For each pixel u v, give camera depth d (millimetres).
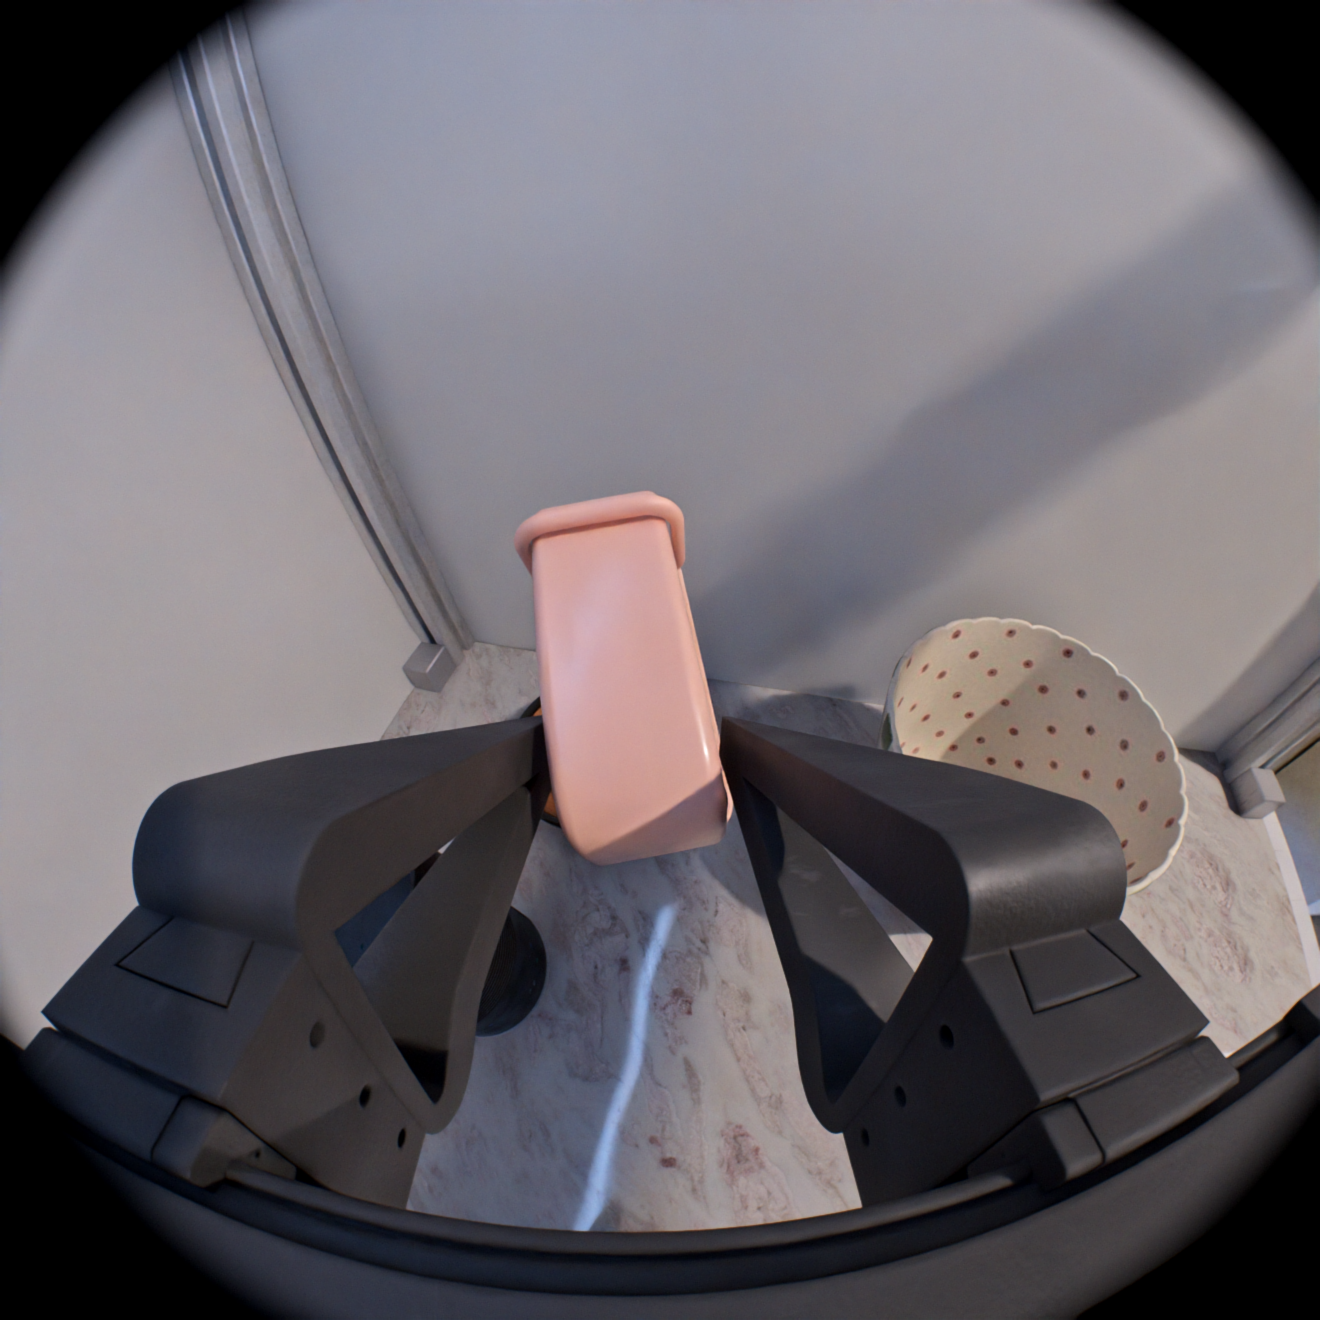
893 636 388
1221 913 271
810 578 367
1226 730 347
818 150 169
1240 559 237
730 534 356
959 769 55
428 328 280
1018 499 273
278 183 198
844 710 454
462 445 349
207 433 241
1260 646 274
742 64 146
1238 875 287
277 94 159
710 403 285
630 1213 206
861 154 166
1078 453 238
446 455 359
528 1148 233
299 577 343
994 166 151
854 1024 55
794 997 63
